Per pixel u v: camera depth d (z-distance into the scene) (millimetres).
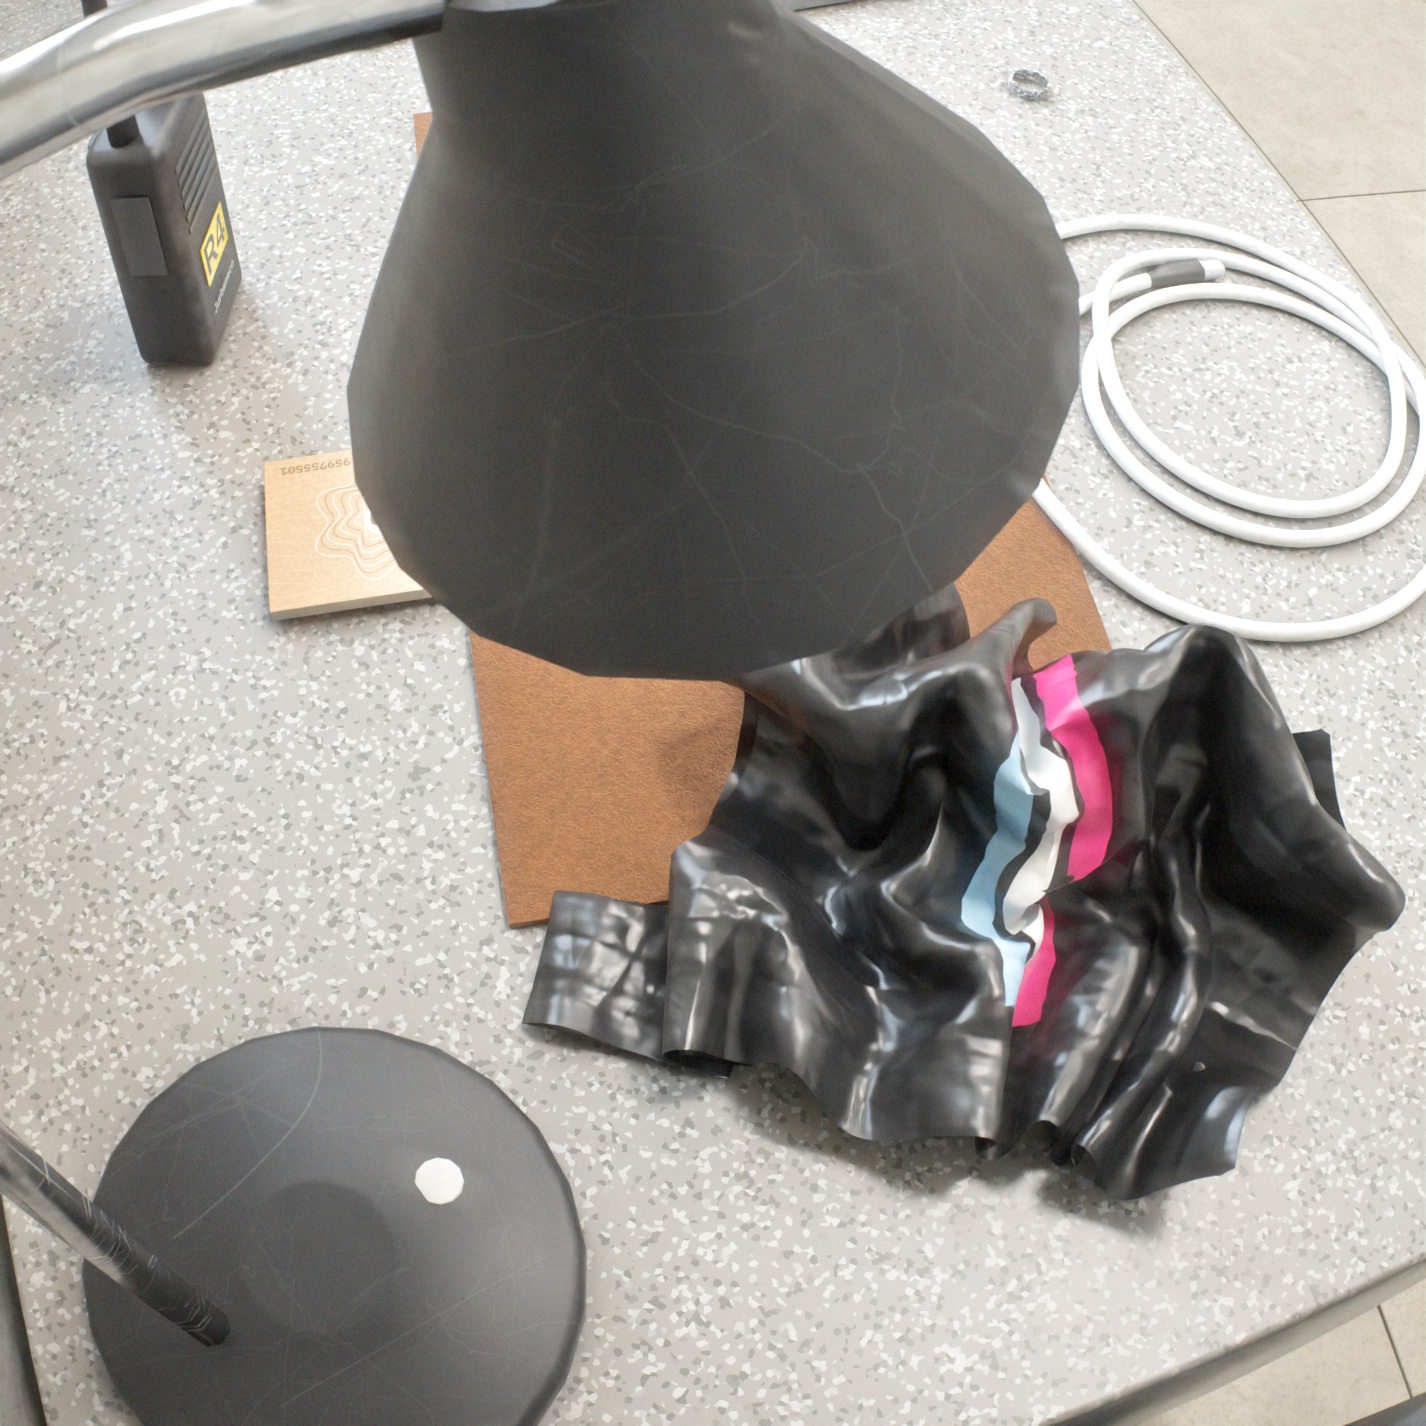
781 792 524
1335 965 493
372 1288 419
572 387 191
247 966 494
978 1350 438
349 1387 406
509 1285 427
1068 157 721
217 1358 408
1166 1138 455
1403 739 554
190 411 616
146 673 550
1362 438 634
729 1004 467
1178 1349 437
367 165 700
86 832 516
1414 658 574
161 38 136
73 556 577
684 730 541
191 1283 419
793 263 185
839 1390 431
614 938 494
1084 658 489
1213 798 498
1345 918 465
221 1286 417
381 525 232
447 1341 416
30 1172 275
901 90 208
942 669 461
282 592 558
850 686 489
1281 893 479
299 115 721
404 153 705
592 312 185
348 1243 425
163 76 138
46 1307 430
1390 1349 1144
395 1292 419
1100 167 719
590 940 492
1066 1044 454
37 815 519
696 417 192
